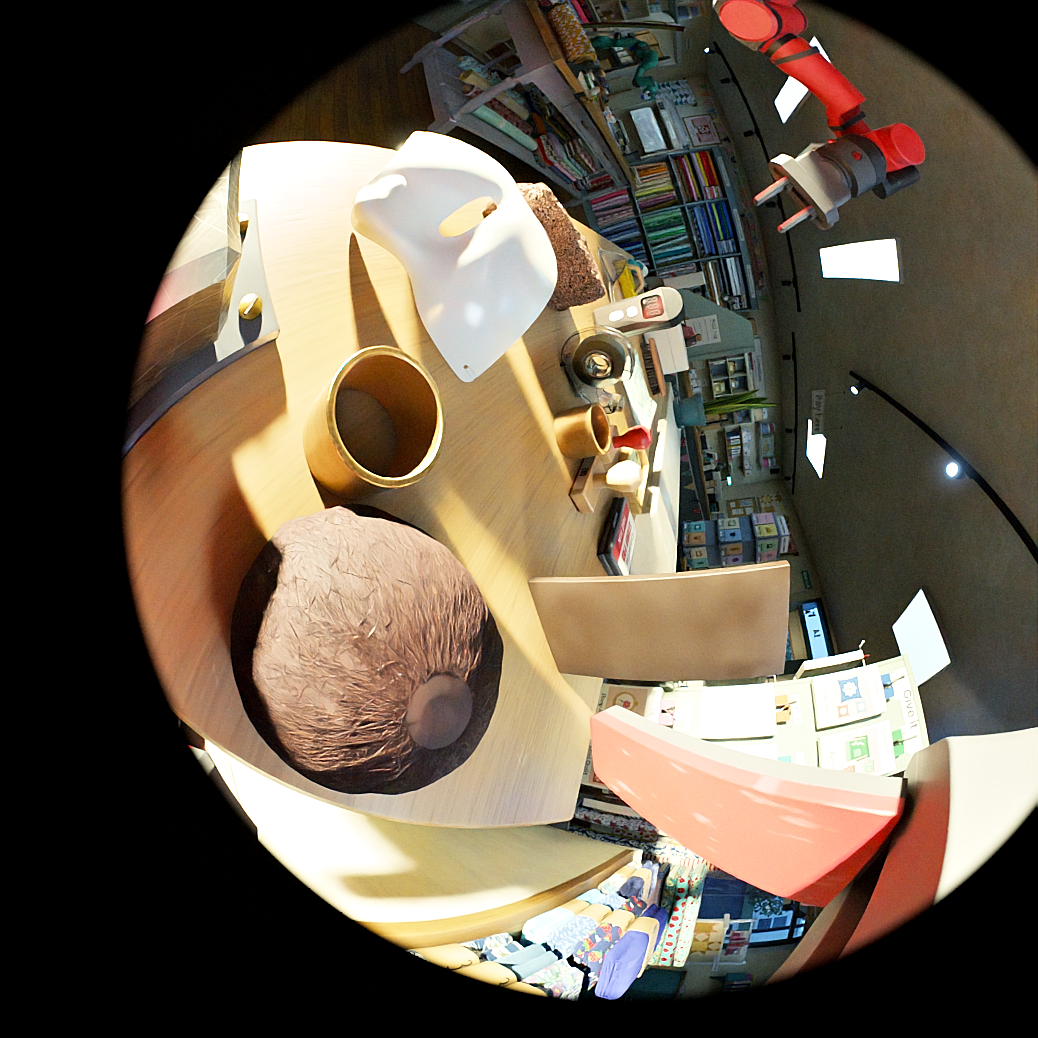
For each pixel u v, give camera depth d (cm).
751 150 199.8
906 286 102.0
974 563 83.5
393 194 6.2
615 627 18.3
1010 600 52.4
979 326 59.1
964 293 60.3
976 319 59.4
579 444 25.9
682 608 16.9
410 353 11.6
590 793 113.8
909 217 69.5
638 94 184.4
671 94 177.2
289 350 5.3
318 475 6.7
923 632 120.1
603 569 32.7
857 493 238.8
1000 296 39.0
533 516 21.5
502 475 18.6
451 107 44.1
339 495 7.9
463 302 11.9
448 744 5.3
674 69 132.9
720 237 314.8
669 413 96.5
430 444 9.9
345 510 6.5
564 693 20.6
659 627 17.5
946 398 99.0
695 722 53.5
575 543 27.3
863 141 12.3
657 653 17.9
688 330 148.7
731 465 561.7
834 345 229.3
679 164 251.6
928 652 109.8
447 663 6.2
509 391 20.1
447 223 12.6
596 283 24.1
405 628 5.5
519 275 13.2
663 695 61.1
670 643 17.5
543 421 24.5
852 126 13.0
